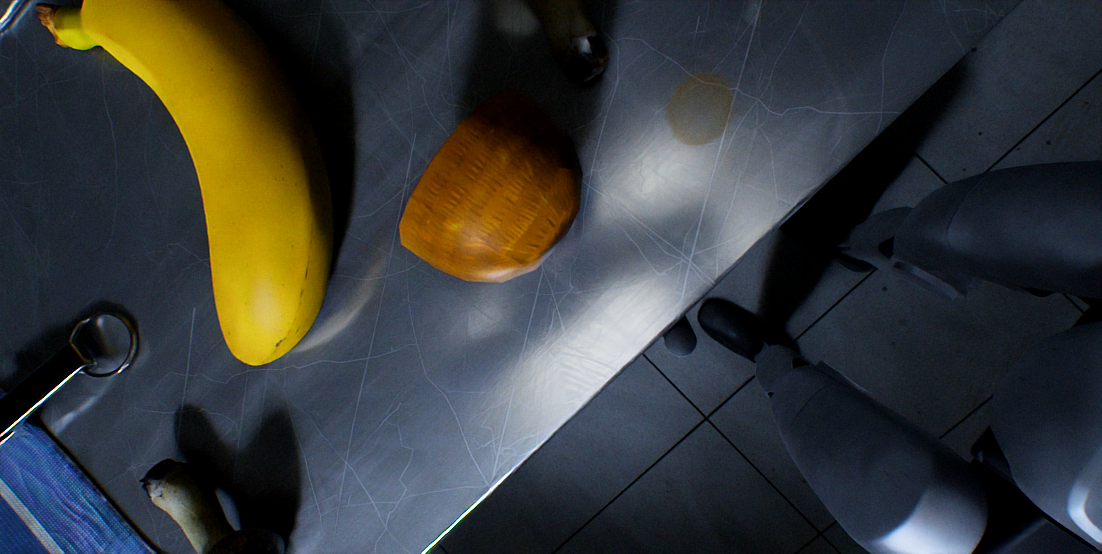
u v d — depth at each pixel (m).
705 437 1.078
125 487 0.219
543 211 0.140
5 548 0.219
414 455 0.199
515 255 0.144
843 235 0.969
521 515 1.148
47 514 0.224
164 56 0.163
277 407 0.206
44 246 0.217
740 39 0.172
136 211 0.210
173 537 0.218
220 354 0.209
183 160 0.205
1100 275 0.355
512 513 1.151
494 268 0.146
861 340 1.021
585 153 0.182
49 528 0.224
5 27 0.213
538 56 0.182
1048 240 0.384
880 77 0.167
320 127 0.196
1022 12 0.944
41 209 0.216
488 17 0.184
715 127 0.175
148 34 0.163
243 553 0.182
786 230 1.013
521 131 0.136
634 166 0.180
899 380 1.016
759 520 1.073
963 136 0.971
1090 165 0.389
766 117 0.173
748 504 1.074
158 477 0.198
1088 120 0.940
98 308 0.215
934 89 0.973
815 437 0.471
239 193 0.162
